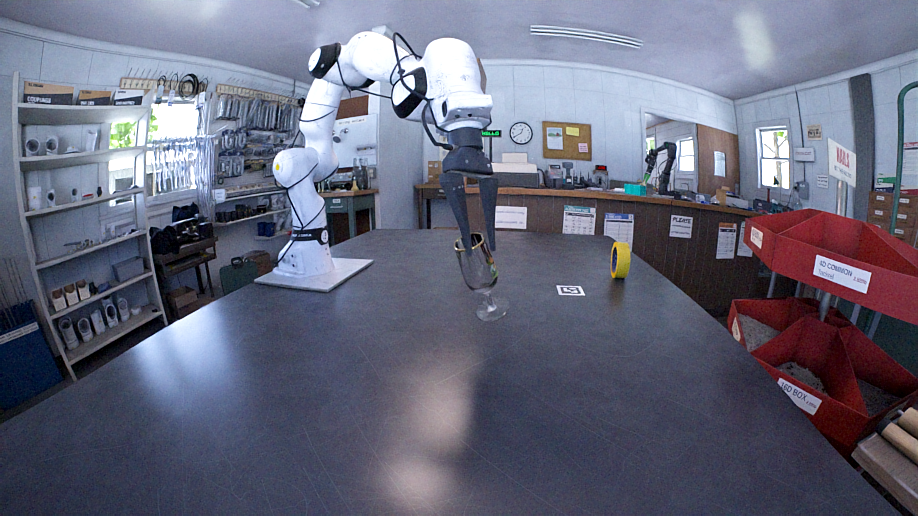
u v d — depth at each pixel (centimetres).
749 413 24.1
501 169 217.6
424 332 59.0
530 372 45.5
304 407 35.2
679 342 48.5
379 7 209.3
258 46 223.4
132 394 22.7
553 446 30.0
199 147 214.9
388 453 29.3
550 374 44.6
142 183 139.3
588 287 81.4
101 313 106.2
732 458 18.5
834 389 20.5
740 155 313.7
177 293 198.6
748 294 178.3
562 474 25.5
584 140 370.9
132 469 11.2
